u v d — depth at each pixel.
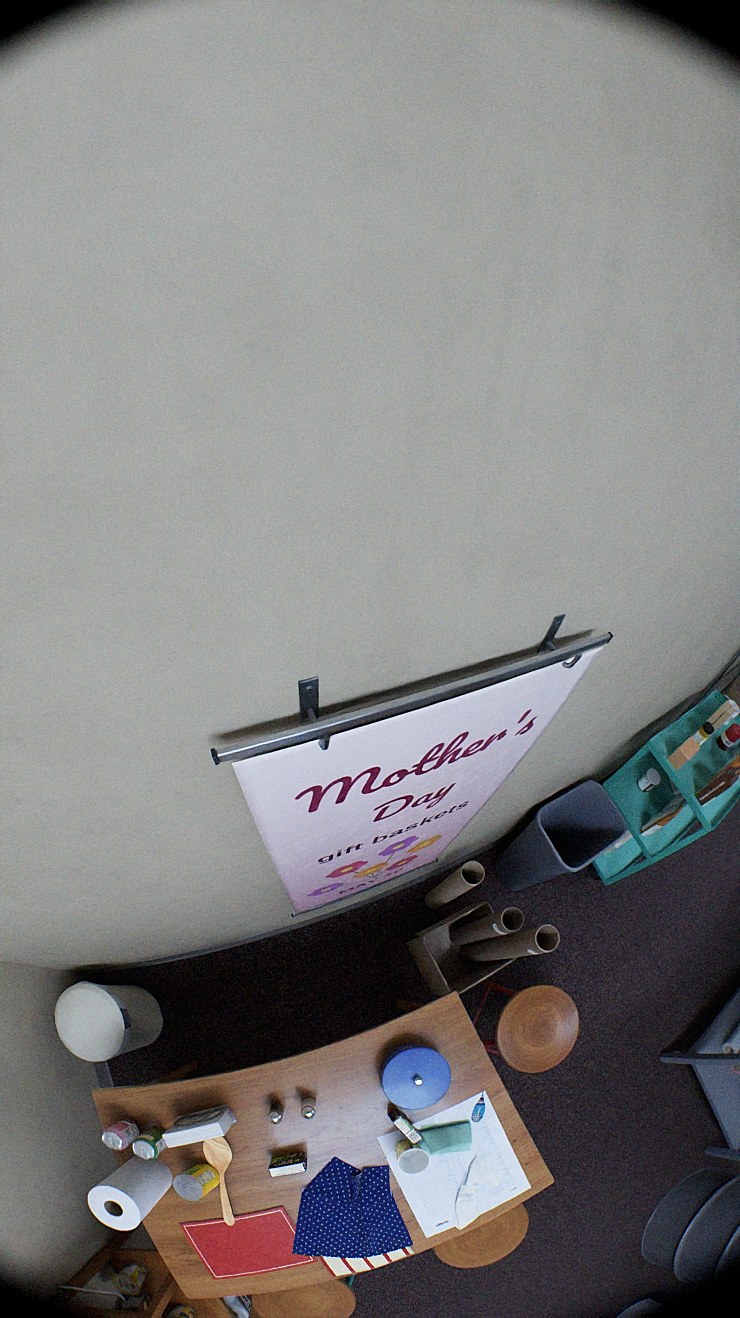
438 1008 0.804
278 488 0.207
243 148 0.074
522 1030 0.924
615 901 1.619
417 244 0.128
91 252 0.086
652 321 0.183
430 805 0.637
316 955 1.455
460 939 1.415
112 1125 0.433
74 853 0.408
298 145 0.078
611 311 0.174
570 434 0.246
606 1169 0.641
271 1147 0.511
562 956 1.449
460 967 1.436
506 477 0.258
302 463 0.201
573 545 0.343
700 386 0.241
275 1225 0.335
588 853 1.435
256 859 0.637
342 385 0.176
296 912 1.014
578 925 1.549
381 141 0.082
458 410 0.208
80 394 0.129
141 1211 0.237
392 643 0.345
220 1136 0.507
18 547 0.162
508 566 0.330
